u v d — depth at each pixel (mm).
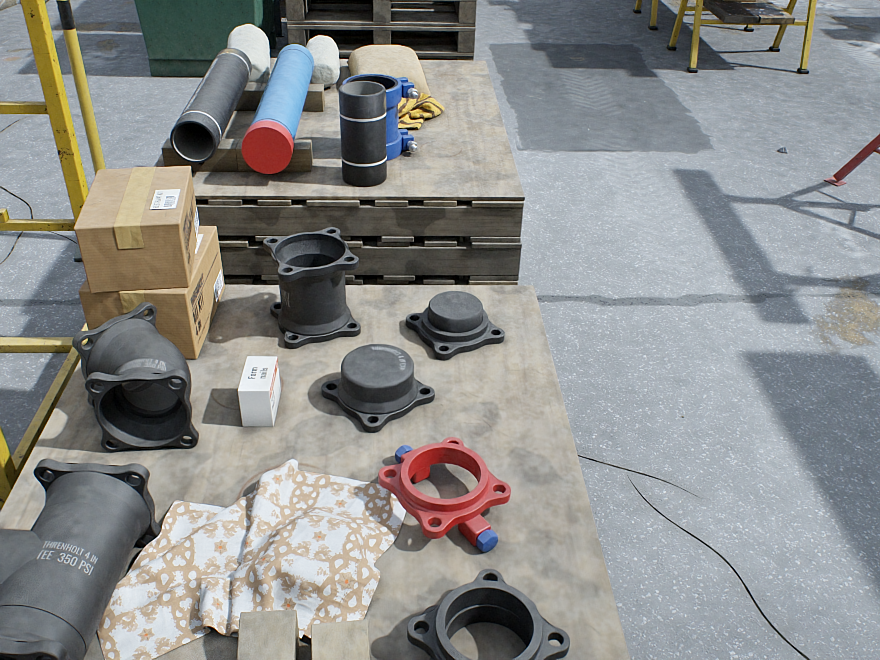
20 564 1142
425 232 2266
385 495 1477
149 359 1528
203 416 1644
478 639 1242
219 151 2275
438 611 1187
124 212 1658
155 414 1593
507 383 1753
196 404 1674
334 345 1852
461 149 2481
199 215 2212
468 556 1371
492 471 1536
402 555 1370
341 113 2163
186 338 1764
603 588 1324
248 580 1282
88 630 1133
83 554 1173
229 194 2192
